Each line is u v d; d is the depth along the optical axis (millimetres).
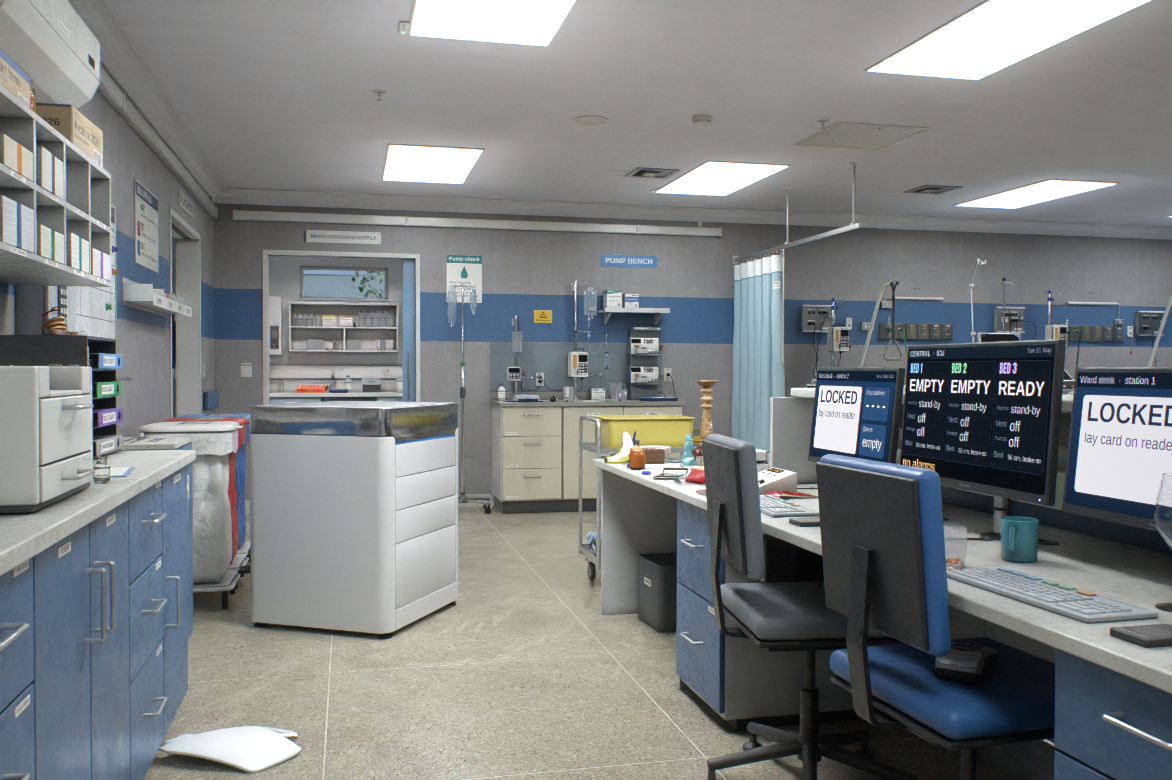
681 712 3408
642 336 8756
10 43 2752
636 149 6523
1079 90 5126
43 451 1859
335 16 4070
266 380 8122
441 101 5361
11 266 2580
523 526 7424
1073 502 2151
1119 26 4170
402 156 6717
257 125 5899
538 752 3050
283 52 4535
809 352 9236
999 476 2402
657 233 8834
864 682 2046
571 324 8709
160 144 5502
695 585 3431
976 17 4045
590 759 2996
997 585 1926
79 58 3184
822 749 2780
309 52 4534
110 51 4381
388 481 4307
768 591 2884
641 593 4638
